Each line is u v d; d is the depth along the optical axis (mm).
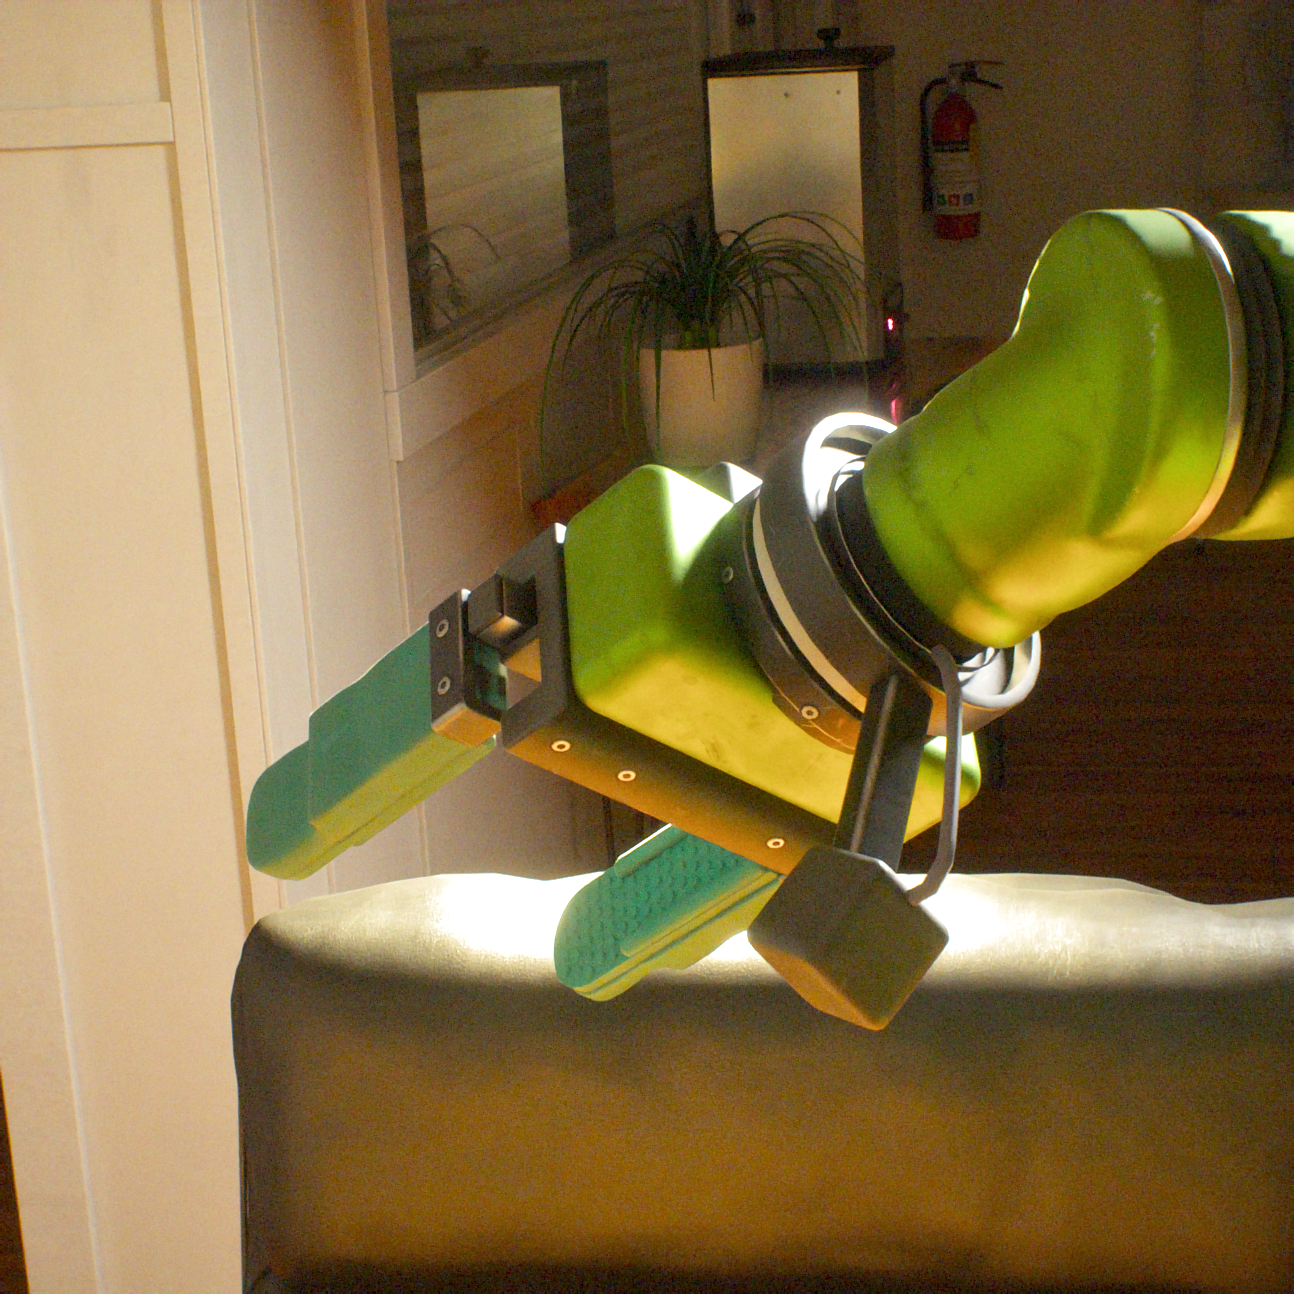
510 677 3026
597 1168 1063
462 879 1131
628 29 4661
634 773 534
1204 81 6065
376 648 2531
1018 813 4169
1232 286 457
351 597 2456
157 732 2249
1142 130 6122
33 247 2156
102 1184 2379
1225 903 3729
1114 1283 1034
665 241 3847
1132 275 458
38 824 2280
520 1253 1076
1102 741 4520
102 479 2197
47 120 2117
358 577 2477
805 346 3844
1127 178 6157
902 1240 1045
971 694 508
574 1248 1071
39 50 2110
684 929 605
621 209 4748
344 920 1106
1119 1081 1027
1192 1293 1031
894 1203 1043
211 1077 2327
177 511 2191
